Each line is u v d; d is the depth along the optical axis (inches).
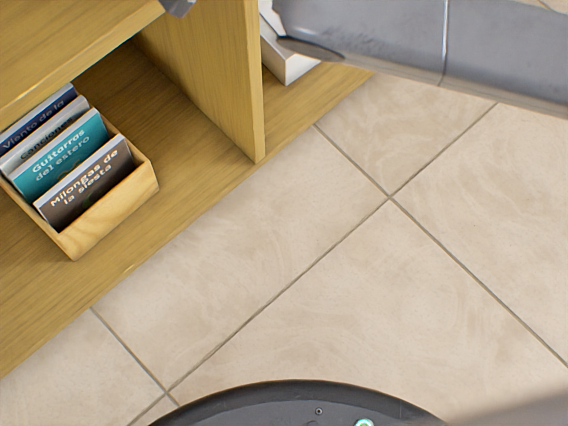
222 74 39.61
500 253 47.71
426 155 49.70
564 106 19.67
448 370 45.37
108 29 26.39
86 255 43.79
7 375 44.76
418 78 21.08
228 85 40.04
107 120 42.59
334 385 34.78
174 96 47.08
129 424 44.09
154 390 44.66
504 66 19.40
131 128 46.35
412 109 50.73
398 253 47.57
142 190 43.46
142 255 43.86
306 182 48.94
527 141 50.17
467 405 44.75
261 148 44.54
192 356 45.32
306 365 45.28
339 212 48.35
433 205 48.62
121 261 43.72
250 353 45.44
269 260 47.27
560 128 50.52
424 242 47.83
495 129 50.40
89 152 43.02
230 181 45.40
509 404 4.70
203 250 47.39
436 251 47.66
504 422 4.50
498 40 19.37
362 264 47.30
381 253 47.55
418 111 50.69
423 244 47.79
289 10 19.82
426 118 50.54
